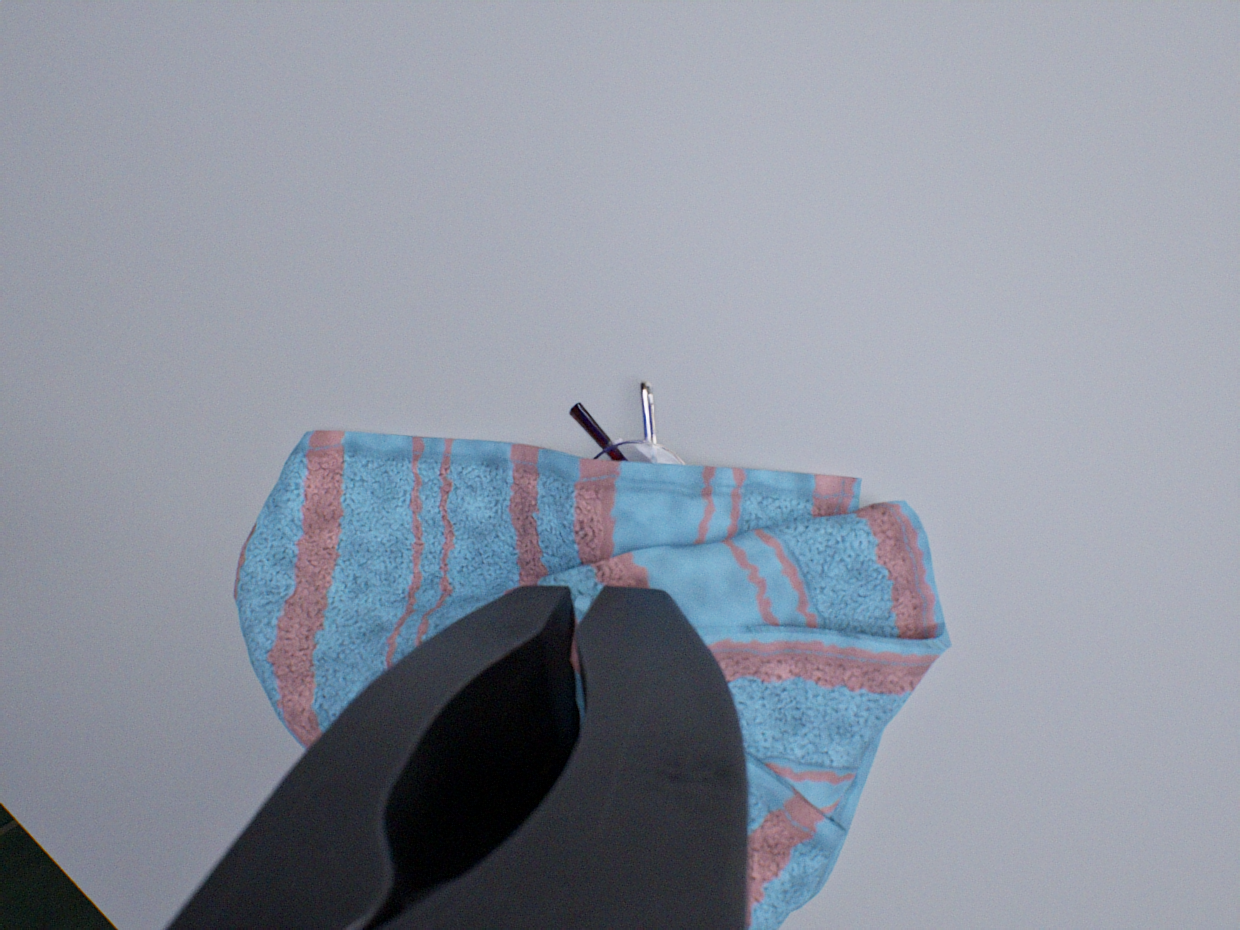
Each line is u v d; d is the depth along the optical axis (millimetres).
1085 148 159
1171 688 171
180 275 203
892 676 151
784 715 153
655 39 172
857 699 151
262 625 171
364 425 199
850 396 175
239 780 223
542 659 117
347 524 193
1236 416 161
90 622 225
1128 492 167
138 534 217
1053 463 169
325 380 200
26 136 206
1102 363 164
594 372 186
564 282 184
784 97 169
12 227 211
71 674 229
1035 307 165
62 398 216
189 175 199
